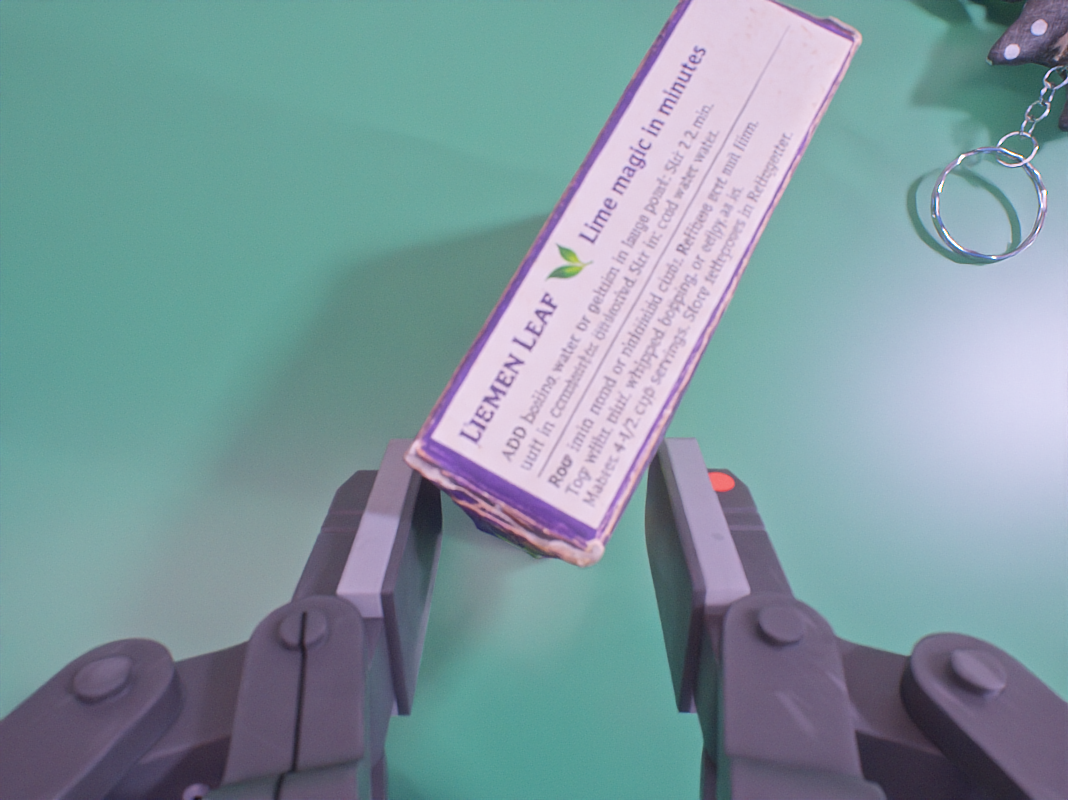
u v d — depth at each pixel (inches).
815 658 2.94
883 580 6.28
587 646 6.03
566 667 5.99
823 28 4.10
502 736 5.85
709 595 3.35
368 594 3.32
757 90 3.99
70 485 6.11
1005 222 7.11
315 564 3.71
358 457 6.28
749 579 3.62
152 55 7.03
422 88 7.10
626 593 6.14
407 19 7.26
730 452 6.46
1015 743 2.60
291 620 3.03
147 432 6.23
